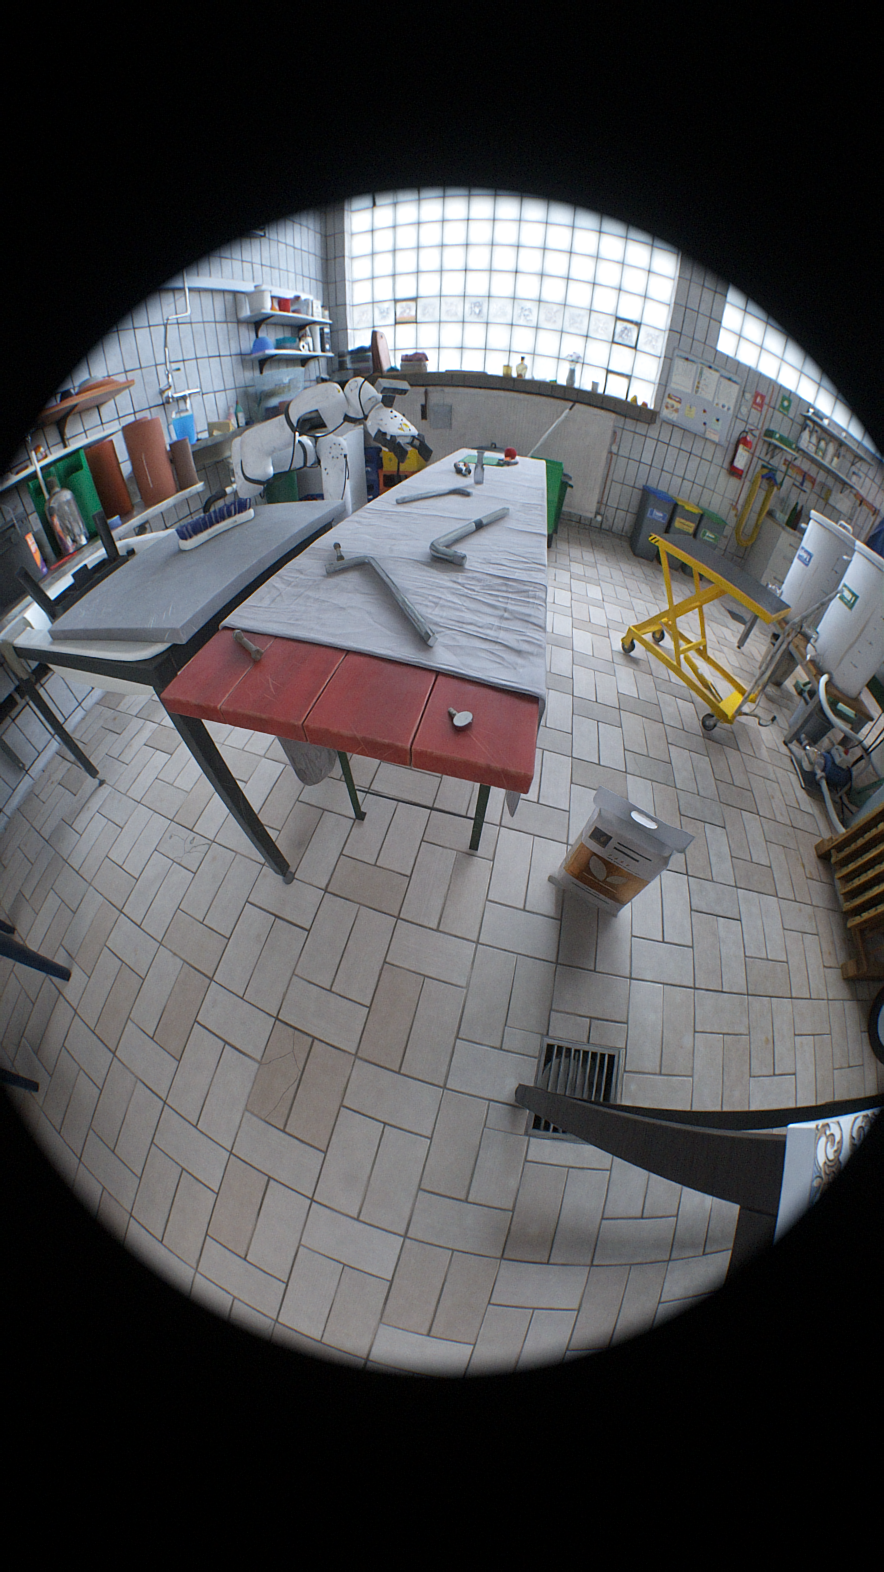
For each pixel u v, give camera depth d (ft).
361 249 5.344
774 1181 0.321
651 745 4.759
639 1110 1.789
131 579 1.860
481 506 2.774
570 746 4.648
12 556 2.003
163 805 3.828
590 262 4.713
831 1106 1.443
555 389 7.508
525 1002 2.888
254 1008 2.697
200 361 4.336
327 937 3.143
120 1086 2.009
